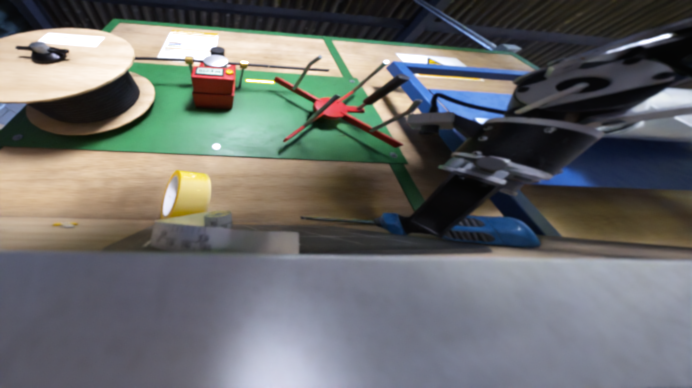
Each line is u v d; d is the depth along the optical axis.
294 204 0.369
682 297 0.061
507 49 0.874
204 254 0.059
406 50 0.813
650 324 0.056
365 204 0.380
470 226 0.158
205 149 0.425
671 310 0.059
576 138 0.132
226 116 0.491
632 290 0.061
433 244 0.132
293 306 0.052
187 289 0.053
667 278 0.064
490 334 0.052
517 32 2.177
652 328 0.055
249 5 1.974
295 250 0.095
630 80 0.122
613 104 0.126
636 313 0.057
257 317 0.050
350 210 0.370
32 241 0.116
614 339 0.053
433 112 0.211
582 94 0.133
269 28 2.306
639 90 0.121
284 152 0.436
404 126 0.526
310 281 0.056
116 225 0.222
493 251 0.126
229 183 0.385
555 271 0.063
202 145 0.431
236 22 2.252
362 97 0.583
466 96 0.449
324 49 0.762
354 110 0.465
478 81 0.703
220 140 0.443
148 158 0.405
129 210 0.339
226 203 0.360
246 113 0.503
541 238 0.213
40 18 2.060
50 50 0.313
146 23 0.777
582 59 0.131
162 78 0.565
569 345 0.052
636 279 0.063
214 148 0.427
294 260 0.059
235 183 0.386
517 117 0.152
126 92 0.401
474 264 0.062
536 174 0.135
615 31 2.300
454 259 0.063
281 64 0.670
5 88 0.279
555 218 0.393
